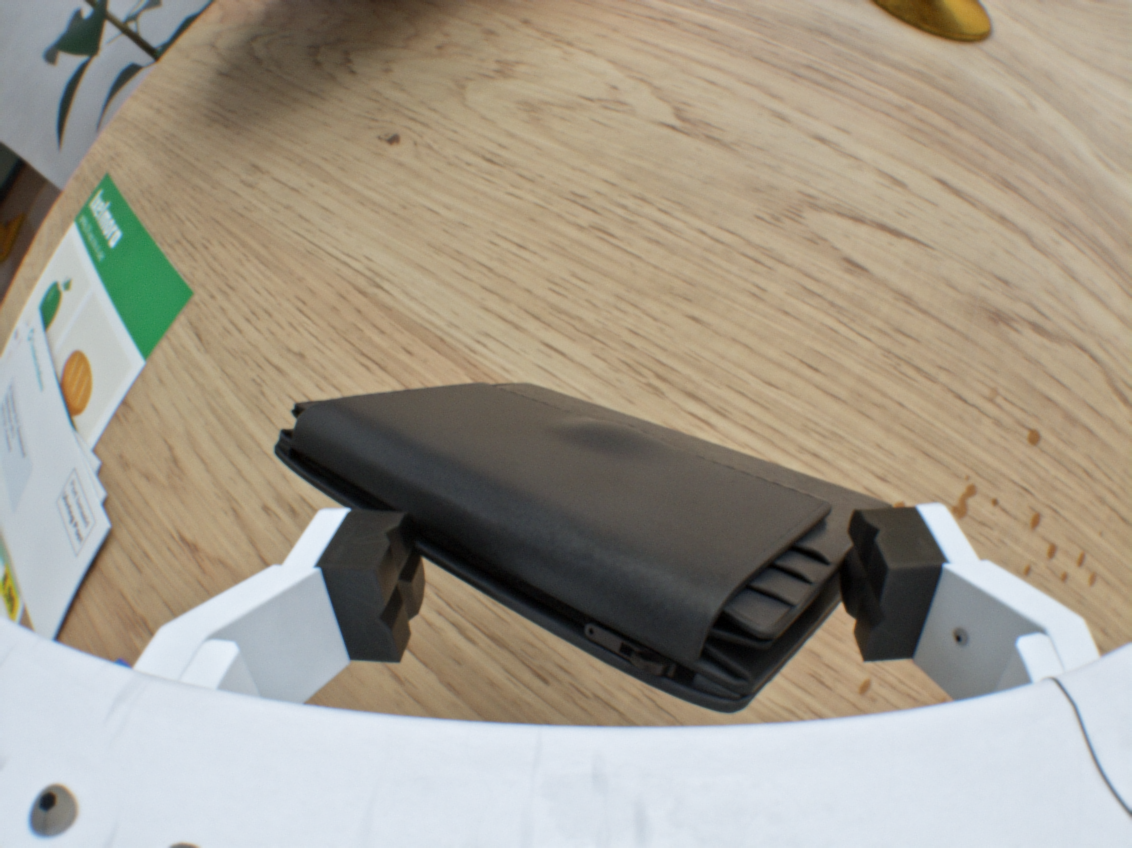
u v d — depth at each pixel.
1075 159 0.206
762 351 0.222
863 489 0.201
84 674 0.055
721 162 0.248
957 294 0.209
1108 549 0.167
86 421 0.308
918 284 0.214
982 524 0.186
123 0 0.701
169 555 0.266
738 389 0.221
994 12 0.238
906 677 0.180
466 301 0.259
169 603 0.259
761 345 0.223
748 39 0.264
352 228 0.288
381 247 0.280
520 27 0.302
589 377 0.236
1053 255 0.201
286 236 0.300
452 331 0.257
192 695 0.055
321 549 0.092
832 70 0.249
